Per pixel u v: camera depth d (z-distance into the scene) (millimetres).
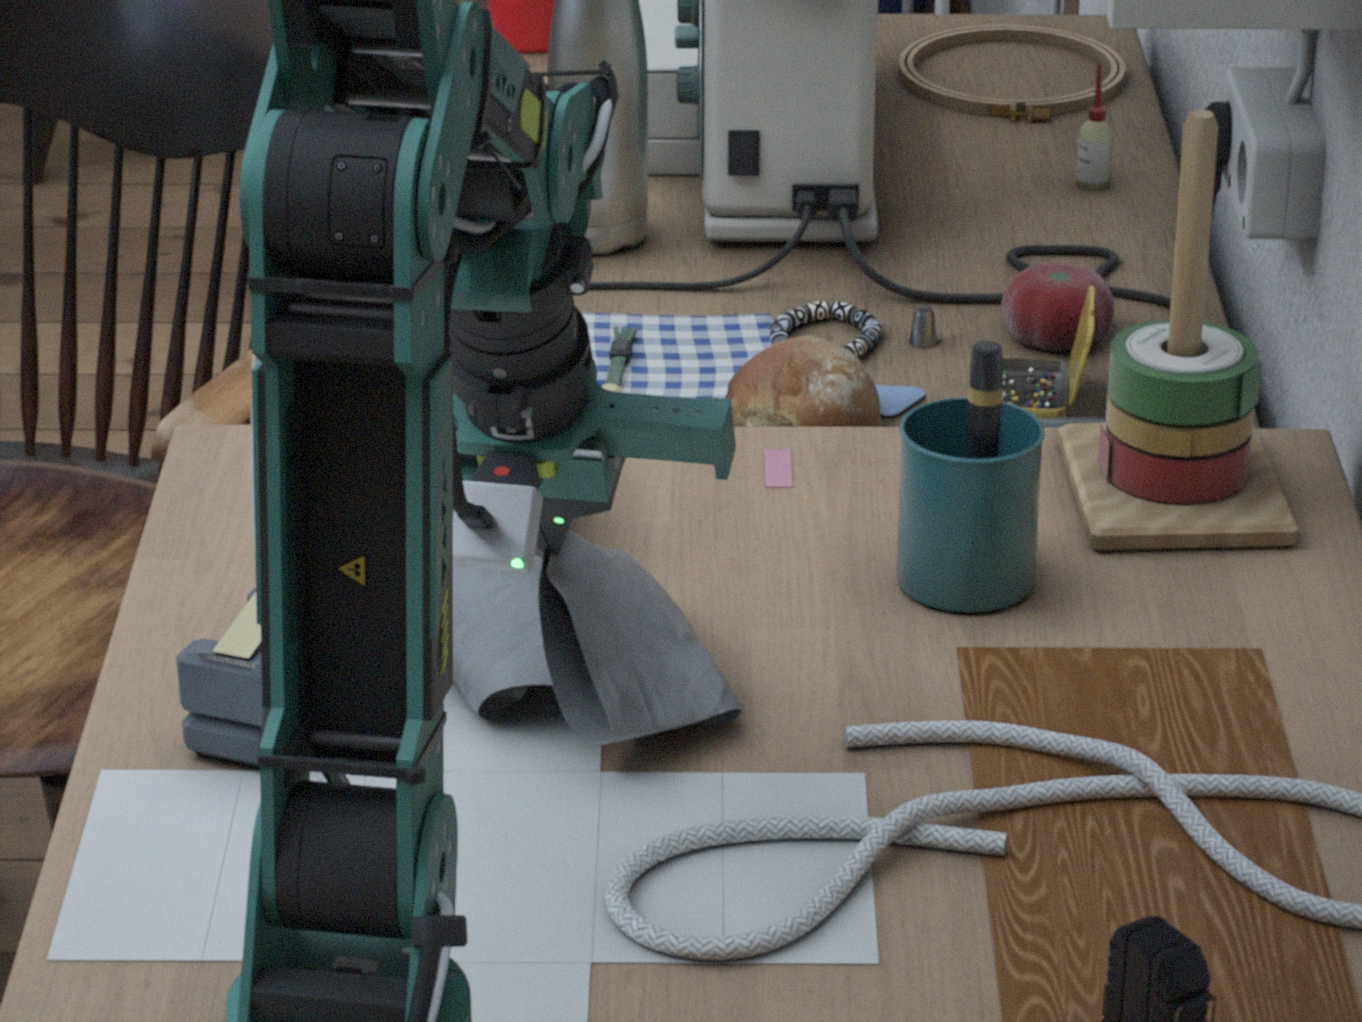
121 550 2756
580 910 1570
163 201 4501
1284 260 2259
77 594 2694
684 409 1594
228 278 4287
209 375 2793
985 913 1570
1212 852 1600
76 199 2816
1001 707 1725
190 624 1799
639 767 1678
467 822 1634
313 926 1335
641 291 2432
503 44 1336
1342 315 2054
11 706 2547
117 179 2807
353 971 1348
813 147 2455
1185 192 1836
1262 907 1572
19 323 4172
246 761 1669
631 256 2485
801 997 1513
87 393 4004
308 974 1332
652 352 2343
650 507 1913
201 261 4332
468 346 1555
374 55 1371
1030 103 2719
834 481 1940
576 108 1501
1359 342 2000
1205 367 1861
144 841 1620
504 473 1579
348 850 1319
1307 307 2173
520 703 1729
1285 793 1645
